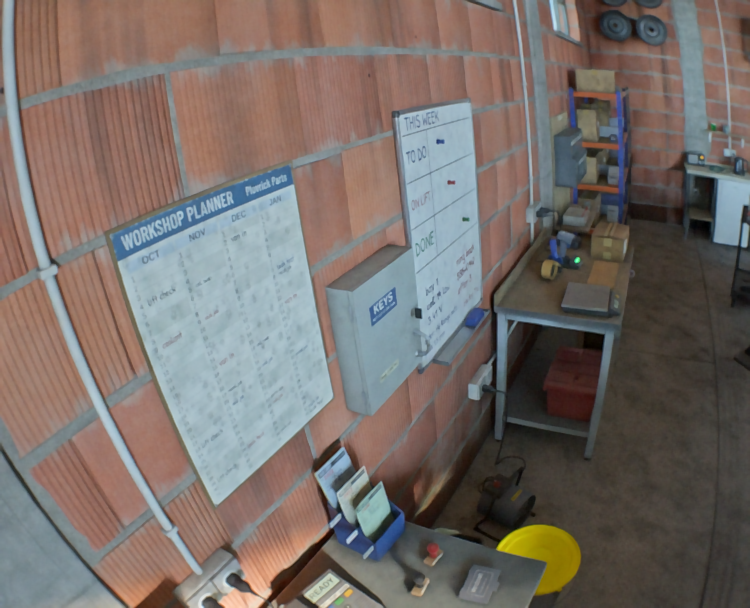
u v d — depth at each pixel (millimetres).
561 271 2480
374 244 1334
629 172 5331
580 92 3476
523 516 2000
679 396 2602
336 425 1293
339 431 1310
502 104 2141
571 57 3810
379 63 1229
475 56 1802
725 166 4642
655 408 2562
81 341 646
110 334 693
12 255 526
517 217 2517
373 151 1267
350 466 1254
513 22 2230
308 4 951
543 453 2440
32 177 534
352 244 1246
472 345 2138
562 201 3513
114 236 670
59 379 613
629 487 2071
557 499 2123
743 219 3035
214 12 751
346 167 1176
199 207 810
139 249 715
